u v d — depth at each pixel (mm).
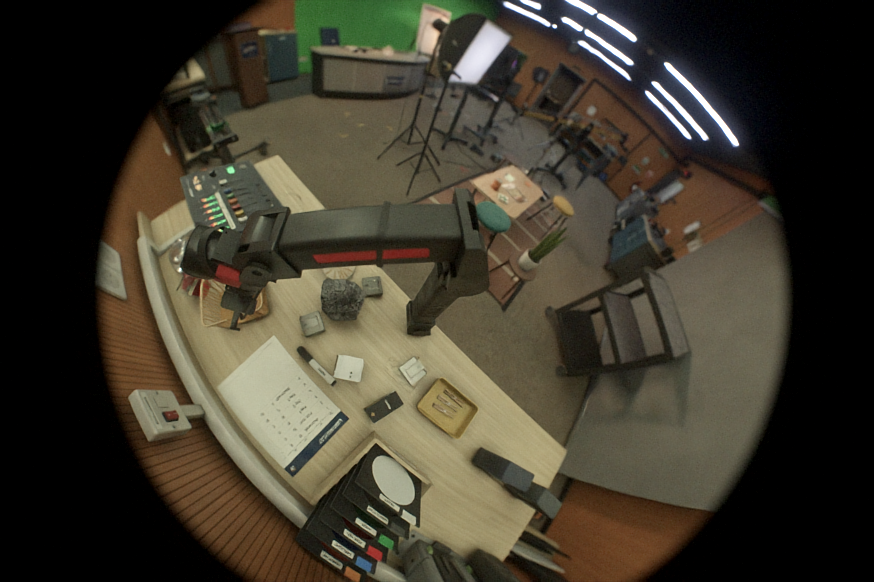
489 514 440
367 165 2041
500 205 1811
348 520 247
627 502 865
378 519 263
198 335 367
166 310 297
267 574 125
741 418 505
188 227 423
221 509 161
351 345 519
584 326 1928
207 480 180
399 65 2408
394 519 285
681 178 3182
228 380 366
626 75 2854
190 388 269
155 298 284
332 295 444
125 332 179
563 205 2185
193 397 265
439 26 1087
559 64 4015
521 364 1716
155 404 158
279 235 171
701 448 613
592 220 3615
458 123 3309
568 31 2764
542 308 2067
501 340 1741
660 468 742
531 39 3872
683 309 1384
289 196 617
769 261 701
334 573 207
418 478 416
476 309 1777
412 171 2235
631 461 935
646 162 4299
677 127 3027
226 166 492
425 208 201
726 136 1344
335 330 519
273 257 172
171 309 337
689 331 1199
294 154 1773
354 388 480
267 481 267
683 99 1701
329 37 2133
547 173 3714
